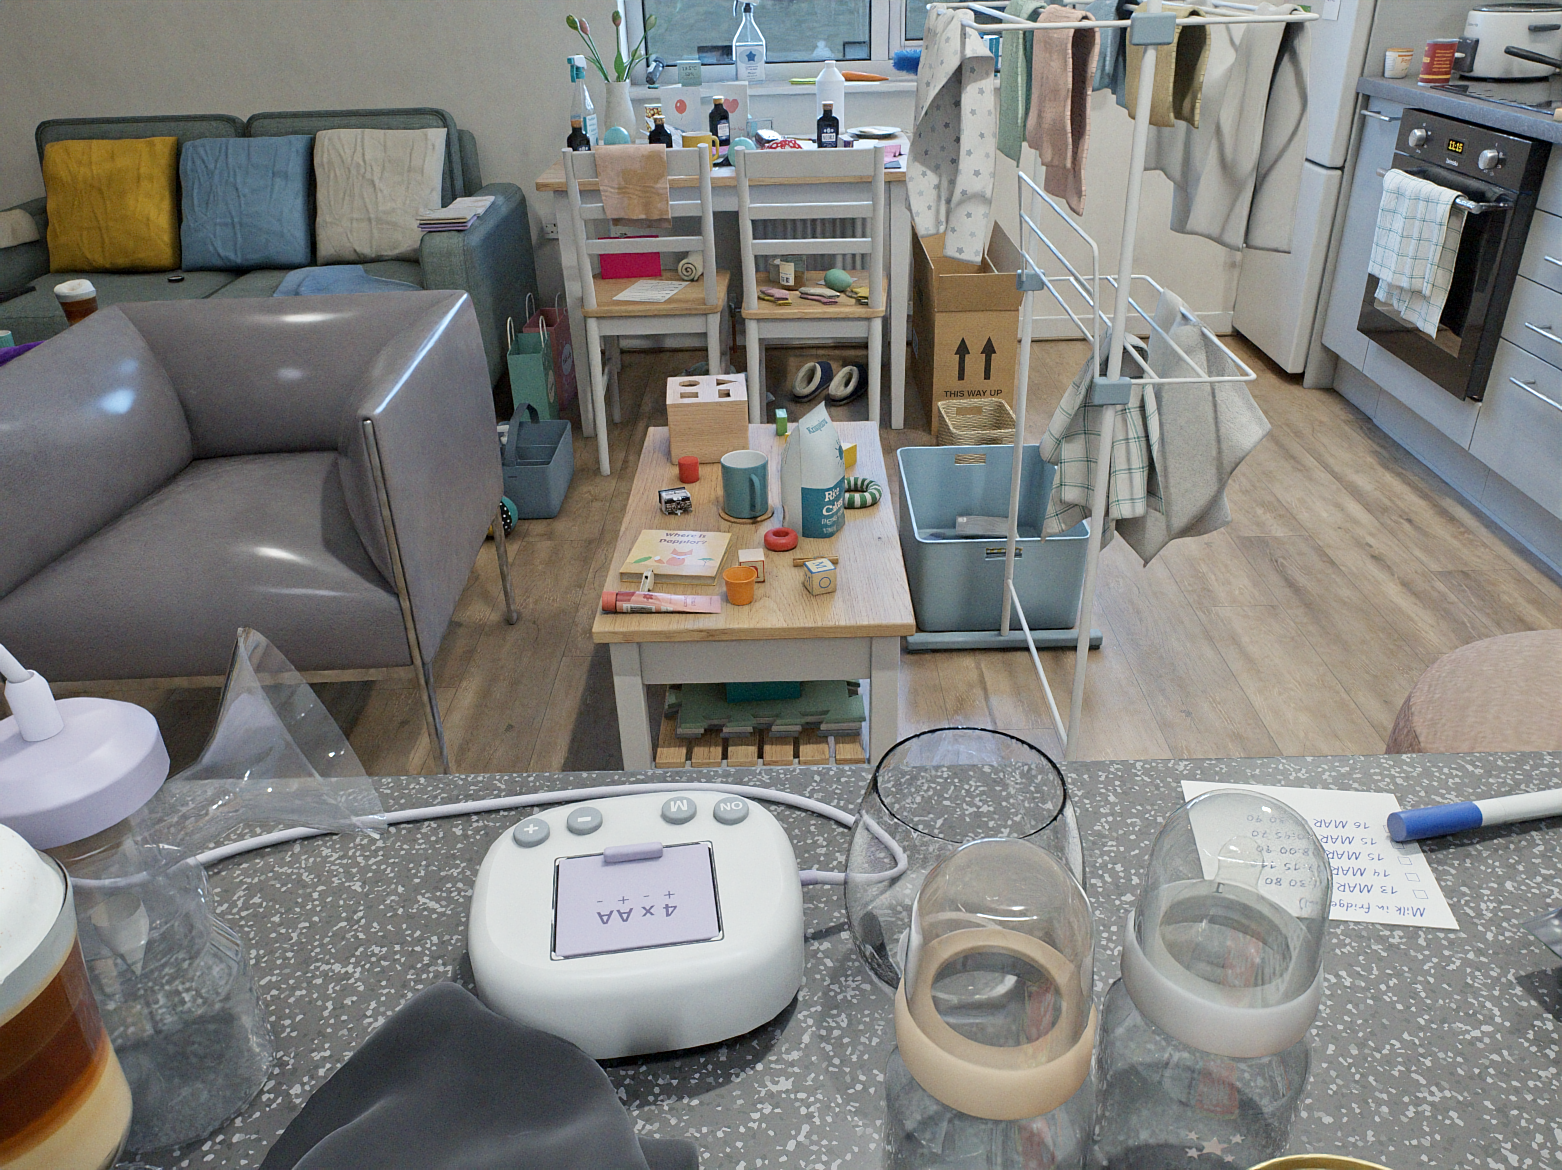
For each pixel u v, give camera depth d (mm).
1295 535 2825
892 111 3882
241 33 3773
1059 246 4093
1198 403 1772
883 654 1741
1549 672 1568
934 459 2811
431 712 1892
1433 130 2897
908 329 4222
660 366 4104
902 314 3342
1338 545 2773
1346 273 3463
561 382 3693
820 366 3851
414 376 1829
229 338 2155
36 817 349
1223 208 1576
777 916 448
